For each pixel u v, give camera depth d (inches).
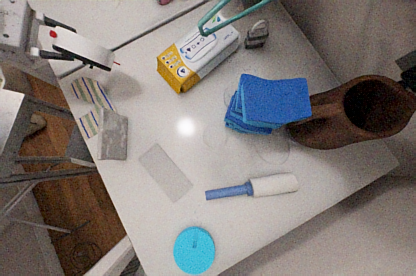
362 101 11.88
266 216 15.43
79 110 17.50
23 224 48.32
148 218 15.75
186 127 16.87
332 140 11.64
